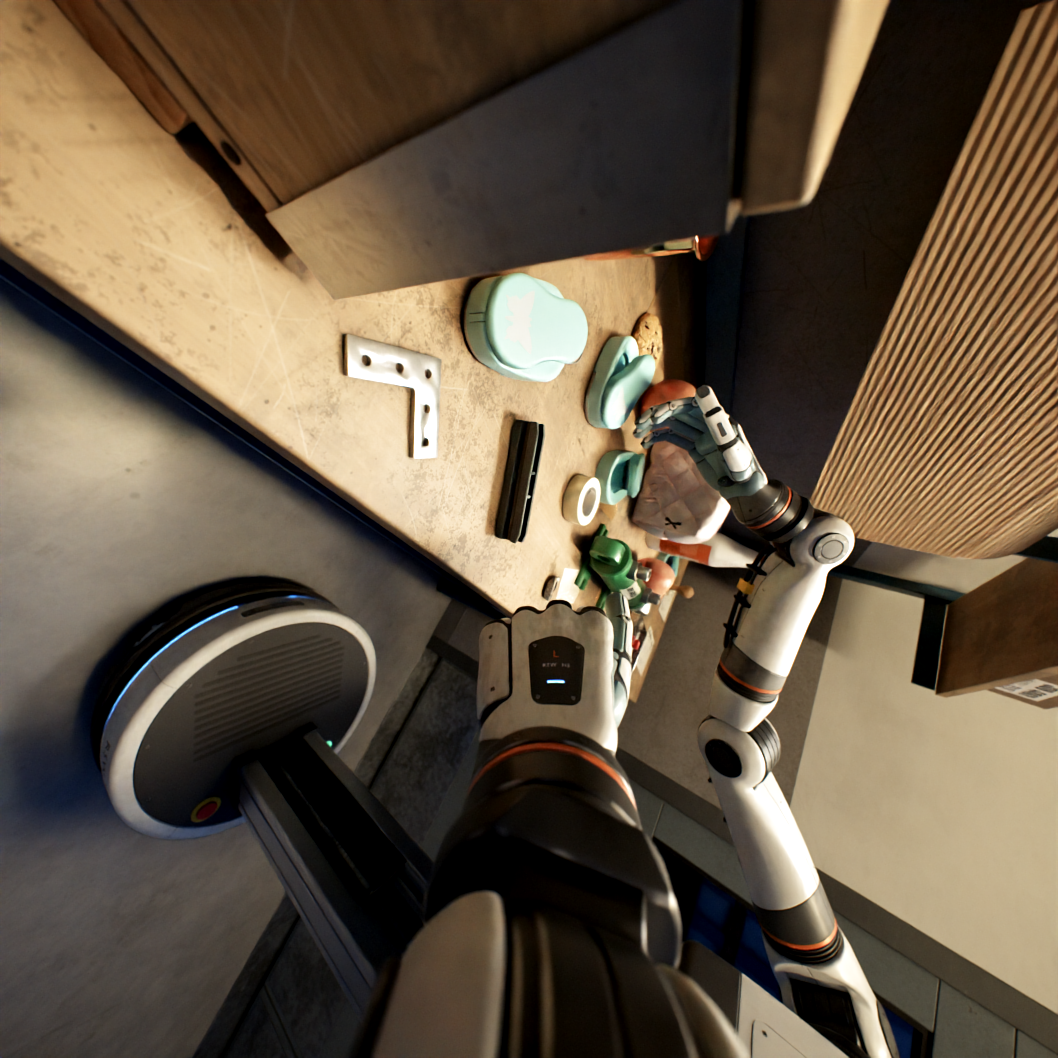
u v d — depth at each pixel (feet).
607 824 0.330
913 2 1.062
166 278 0.421
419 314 0.688
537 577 1.322
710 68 0.185
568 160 0.245
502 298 0.721
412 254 0.375
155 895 3.205
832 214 1.509
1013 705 2.845
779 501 1.310
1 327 1.930
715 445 1.339
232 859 3.691
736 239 1.616
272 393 0.531
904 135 1.264
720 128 0.201
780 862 1.530
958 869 2.585
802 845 1.576
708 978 1.412
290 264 0.510
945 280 0.957
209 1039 3.981
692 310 1.983
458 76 0.237
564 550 1.446
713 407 1.191
